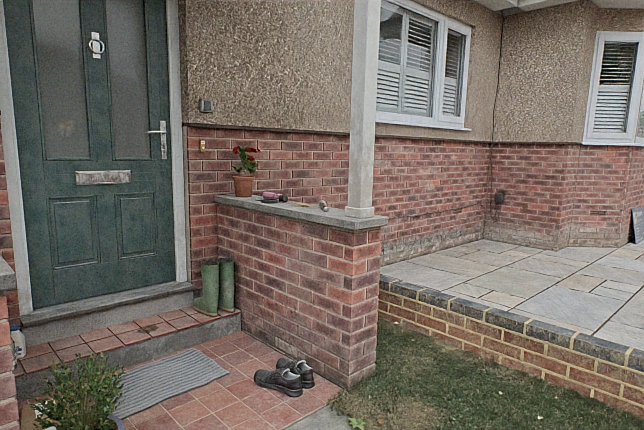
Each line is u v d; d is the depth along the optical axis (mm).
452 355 2492
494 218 5814
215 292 2745
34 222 2358
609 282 4063
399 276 4086
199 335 2704
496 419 1955
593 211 5498
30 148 2300
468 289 3755
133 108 3461
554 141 5163
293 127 3351
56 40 3787
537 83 5237
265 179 3266
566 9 4938
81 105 3989
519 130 5444
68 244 2491
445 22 4640
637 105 5254
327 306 2263
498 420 1940
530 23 5228
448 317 2613
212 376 2310
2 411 1167
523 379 2242
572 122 5005
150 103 2696
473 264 4590
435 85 4728
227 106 2930
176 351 2603
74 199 2487
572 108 4991
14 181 2247
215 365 2426
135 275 2783
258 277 2708
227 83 2906
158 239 2856
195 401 2100
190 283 2975
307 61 3358
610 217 5508
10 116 2198
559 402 2047
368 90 2033
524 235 5549
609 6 5009
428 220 4929
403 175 4473
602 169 5407
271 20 3079
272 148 3264
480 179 5673
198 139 2838
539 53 5188
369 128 2075
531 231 5481
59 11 3780
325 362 2326
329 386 2260
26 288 2350
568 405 2029
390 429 1925
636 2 4863
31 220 2347
